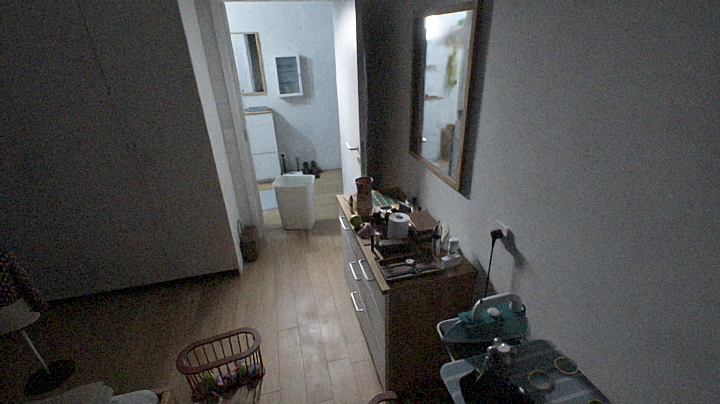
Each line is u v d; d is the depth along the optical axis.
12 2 1.764
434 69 1.604
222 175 2.565
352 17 2.026
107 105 2.060
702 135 0.642
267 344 2.160
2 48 1.829
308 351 2.101
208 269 2.694
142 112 2.123
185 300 2.558
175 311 2.456
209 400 1.833
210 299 2.559
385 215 1.836
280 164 4.828
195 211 2.472
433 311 1.539
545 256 1.087
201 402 1.824
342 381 1.909
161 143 2.225
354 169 2.603
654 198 0.741
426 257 1.583
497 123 1.227
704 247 0.664
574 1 0.861
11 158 2.048
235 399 1.833
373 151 2.877
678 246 0.709
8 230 2.209
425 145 1.821
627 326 0.846
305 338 2.194
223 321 2.352
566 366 0.962
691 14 0.632
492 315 1.057
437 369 1.727
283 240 3.287
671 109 0.686
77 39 1.893
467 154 1.451
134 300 2.577
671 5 0.661
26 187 2.132
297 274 2.800
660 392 0.789
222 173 2.578
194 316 2.404
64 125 2.047
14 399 1.875
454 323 1.140
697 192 0.663
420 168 1.960
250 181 3.061
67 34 1.873
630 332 0.840
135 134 2.164
